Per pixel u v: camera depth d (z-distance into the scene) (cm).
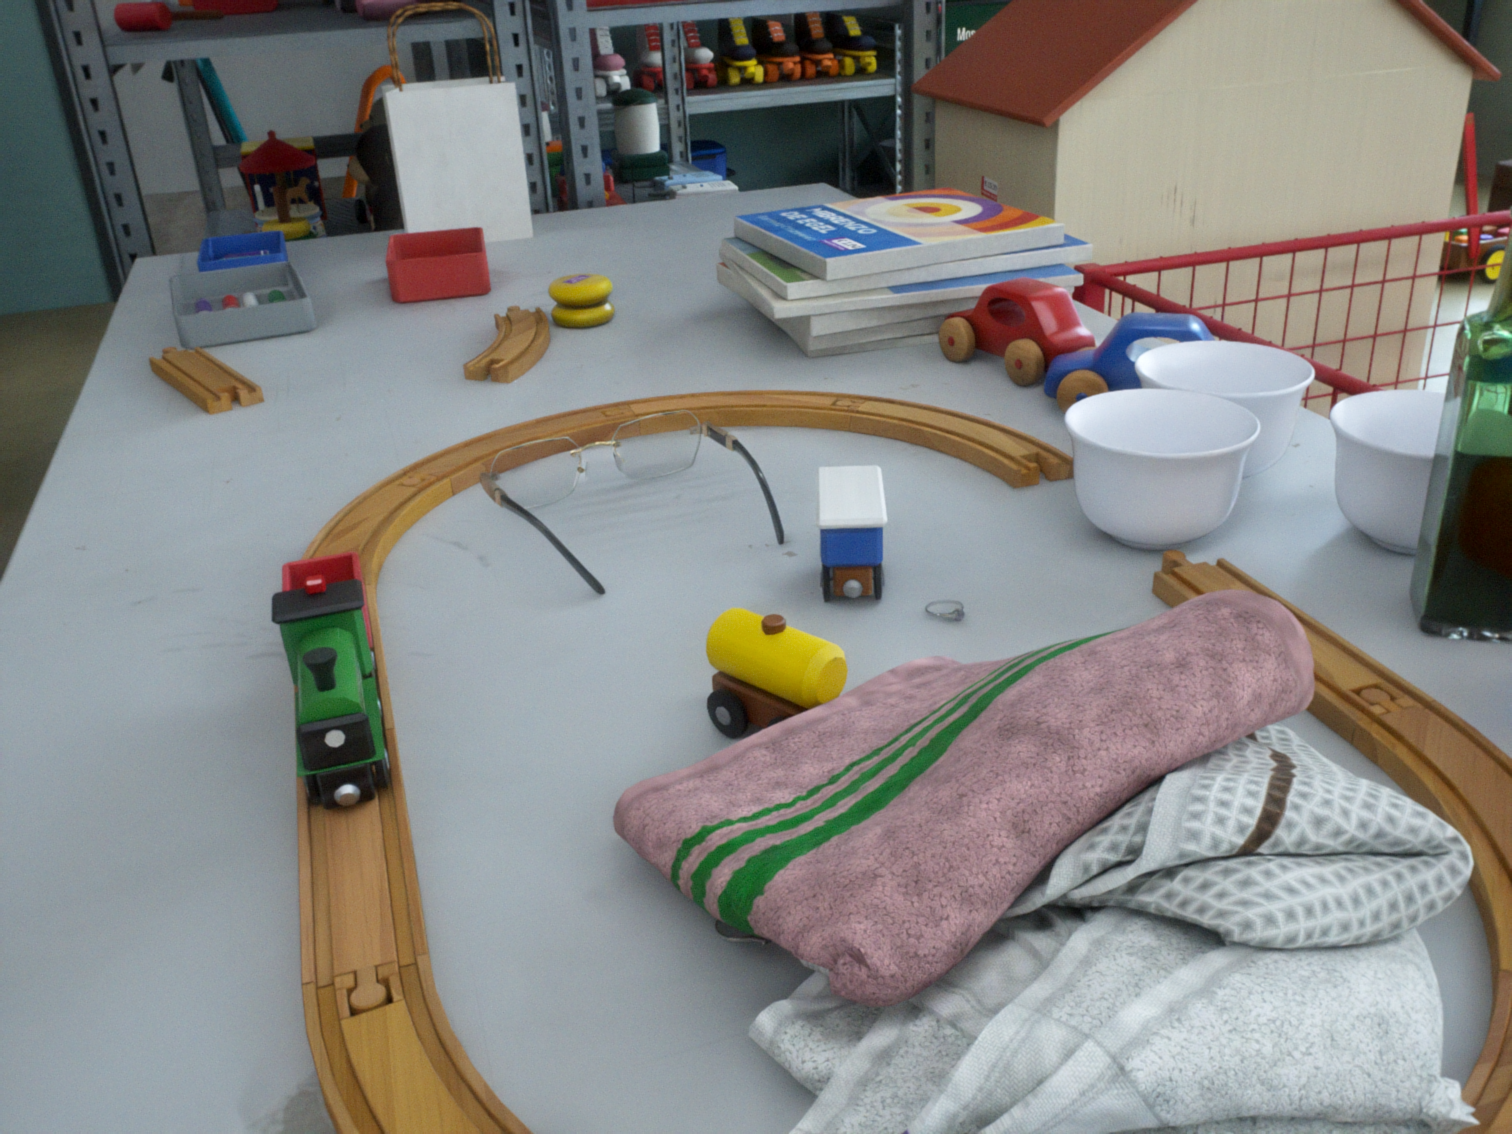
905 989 37.6
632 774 54.9
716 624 55.8
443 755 56.8
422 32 153.9
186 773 56.4
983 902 38.1
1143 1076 32.7
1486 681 58.3
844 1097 36.5
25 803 55.0
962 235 104.3
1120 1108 32.7
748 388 97.9
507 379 101.3
